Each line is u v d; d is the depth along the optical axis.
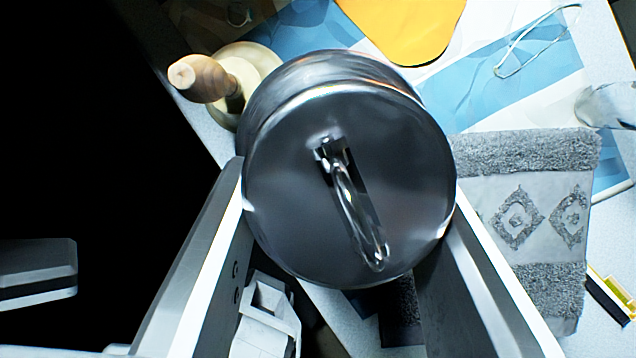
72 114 1.206
